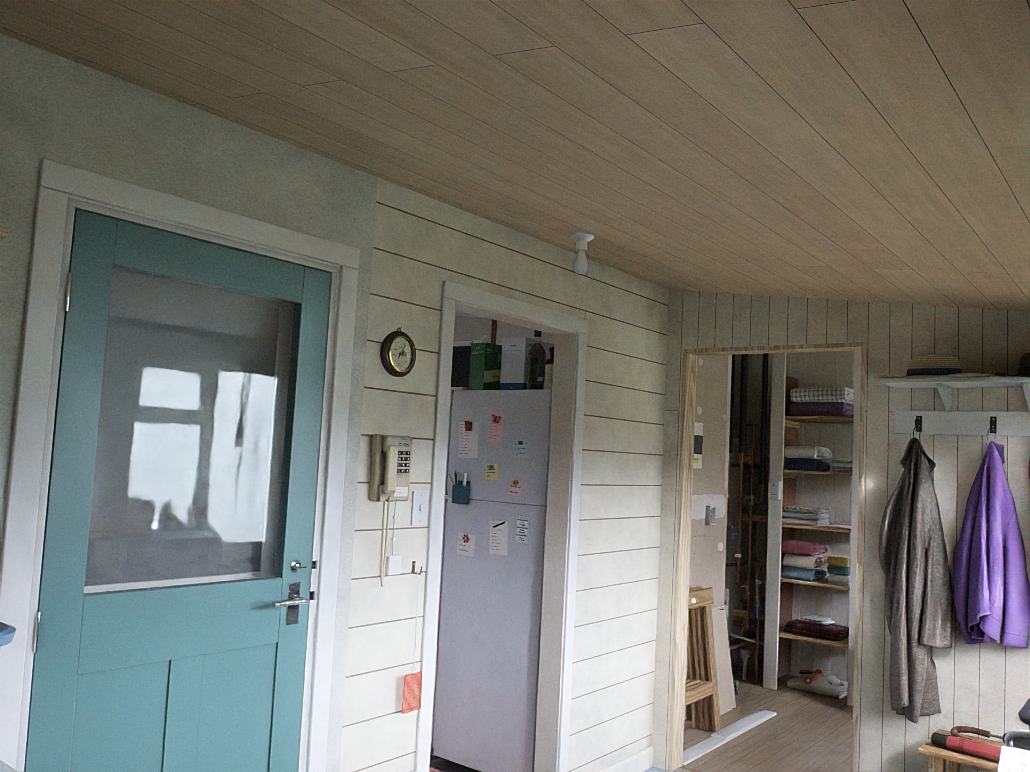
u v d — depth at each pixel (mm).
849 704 5291
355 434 2648
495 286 3193
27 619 1872
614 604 3827
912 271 2886
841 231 2484
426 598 2869
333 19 1506
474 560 3898
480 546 3884
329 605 2539
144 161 2116
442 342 2942
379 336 2732
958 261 2626
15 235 1877
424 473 2885
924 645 3292
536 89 1704
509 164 2320
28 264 1898
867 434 3608
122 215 2071
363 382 2676
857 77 1405
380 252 2739
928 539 3350
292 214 2469
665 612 4103
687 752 4248
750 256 3077
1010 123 1490
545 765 3496
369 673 2680
